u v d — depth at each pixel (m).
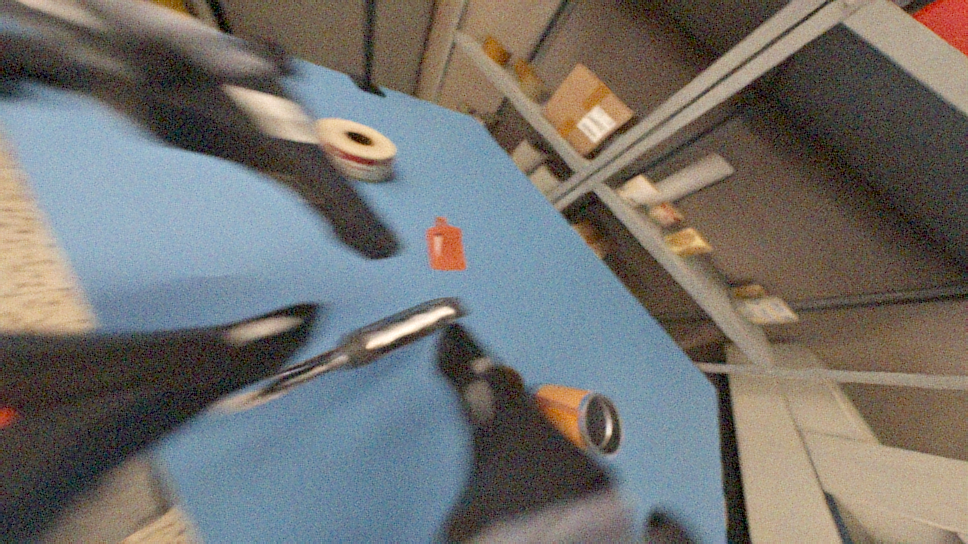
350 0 0.976
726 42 0.536
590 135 0.611
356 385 0.208
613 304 0.555
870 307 0.605
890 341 0.630
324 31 1.034
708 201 0.760
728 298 0.673
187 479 0.140
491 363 0.081
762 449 0.479
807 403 0.529
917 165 0.391
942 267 0.531
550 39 0.858
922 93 0.295
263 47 0.069
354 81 0.469
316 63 1.132
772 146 0.621
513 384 0.074
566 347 0.384
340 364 0.070
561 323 0.411
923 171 0.391
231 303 0.194
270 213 0.249
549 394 0.272
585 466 0.053
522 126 1.102
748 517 0.393
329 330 0.220
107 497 0.265
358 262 0.272
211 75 0.054
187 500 0.136
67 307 0.563
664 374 0.505
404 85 1.416
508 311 0.358
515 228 0.505
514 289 0.394
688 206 0.802
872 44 0.297
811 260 0.663
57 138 0.192
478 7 0.996
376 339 0.075
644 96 0.754
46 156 0.183
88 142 0.201
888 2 0.280
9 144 0.176
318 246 0.258
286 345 0.059
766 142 0.625
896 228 0.549
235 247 0.216
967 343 0.552
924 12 0.299
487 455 0.053
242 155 0.066
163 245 0.191
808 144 0.581
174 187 0.216
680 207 0.819
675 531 0.051
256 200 0.249
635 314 0.589
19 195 0.617
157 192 0.208
